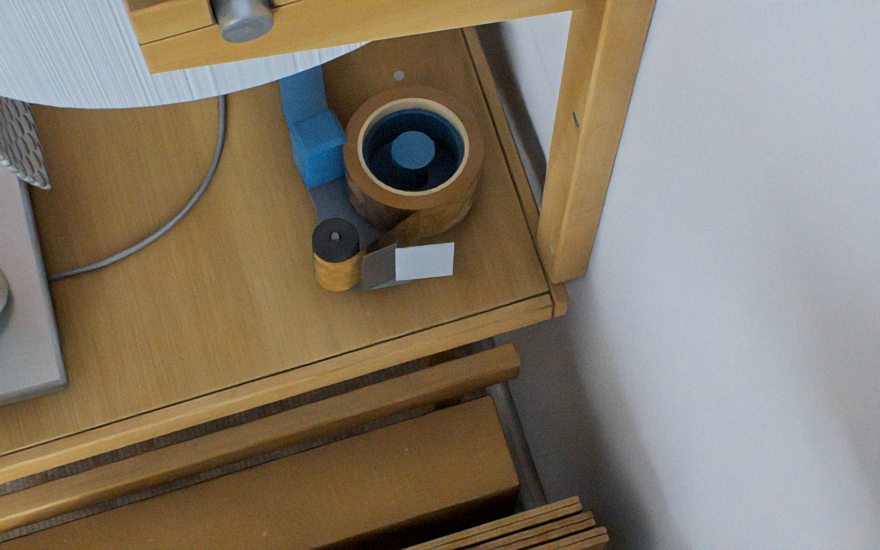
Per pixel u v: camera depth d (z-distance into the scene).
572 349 1.515
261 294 1.323
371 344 1.312
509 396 2.078
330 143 1.292
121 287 1.325
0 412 1.296
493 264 1.329
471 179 1.285
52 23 0.818
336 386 2.205
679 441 1.173
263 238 1.336
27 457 1.287
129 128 1.363
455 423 1.419
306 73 1.333
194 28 0.813
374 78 1.375
